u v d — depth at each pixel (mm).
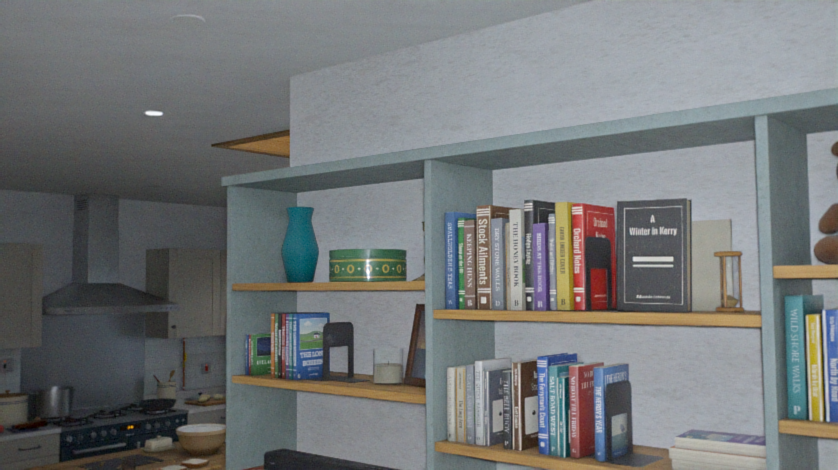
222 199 6716
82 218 6213
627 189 1987
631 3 2001
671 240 1701
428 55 2406
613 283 1908
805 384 1496
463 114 2315
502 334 2201
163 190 6057
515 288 1903
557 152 1940
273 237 2658
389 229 2475
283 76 2789
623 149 1904
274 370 2429
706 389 1845
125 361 6579
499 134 2233
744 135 1735
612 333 1997
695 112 1597
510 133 2211
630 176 1984
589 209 1834
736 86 1830
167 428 6150
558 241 1835
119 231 6594
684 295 1681
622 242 1759
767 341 1508
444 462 2024
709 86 1869
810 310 1542
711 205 1855
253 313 2582
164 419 6134
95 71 2705
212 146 4094
